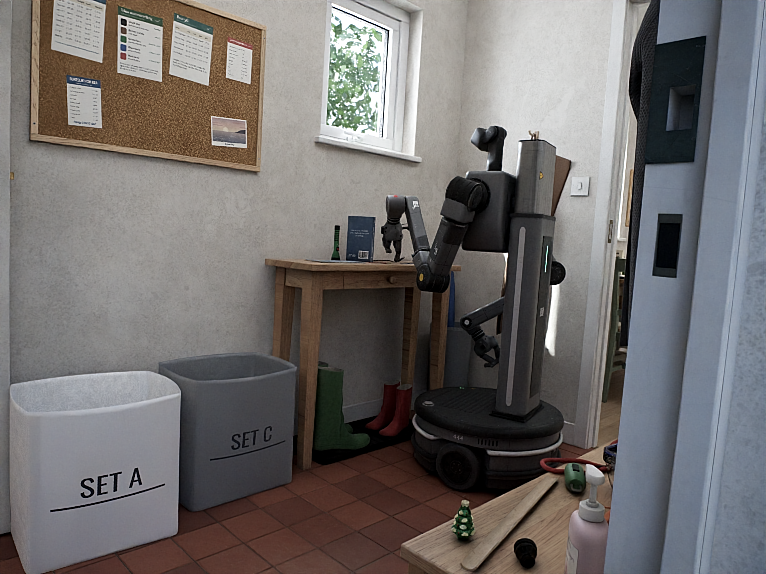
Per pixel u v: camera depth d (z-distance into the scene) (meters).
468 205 2.013
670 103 0.426
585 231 2.583
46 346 1.778
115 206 1.880
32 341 1.749
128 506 1.548
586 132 2.569
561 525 0.943
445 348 2.725
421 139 2.882
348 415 2.710
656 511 0.436
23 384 1.636
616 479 0.458
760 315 0.409
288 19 2.265
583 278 2.595
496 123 2.912
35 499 1.412
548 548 0.868
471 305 3.050
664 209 0.427
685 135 0.415
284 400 1.992
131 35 1.844
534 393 2.188
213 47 2.046
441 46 2.913
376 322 2.796
